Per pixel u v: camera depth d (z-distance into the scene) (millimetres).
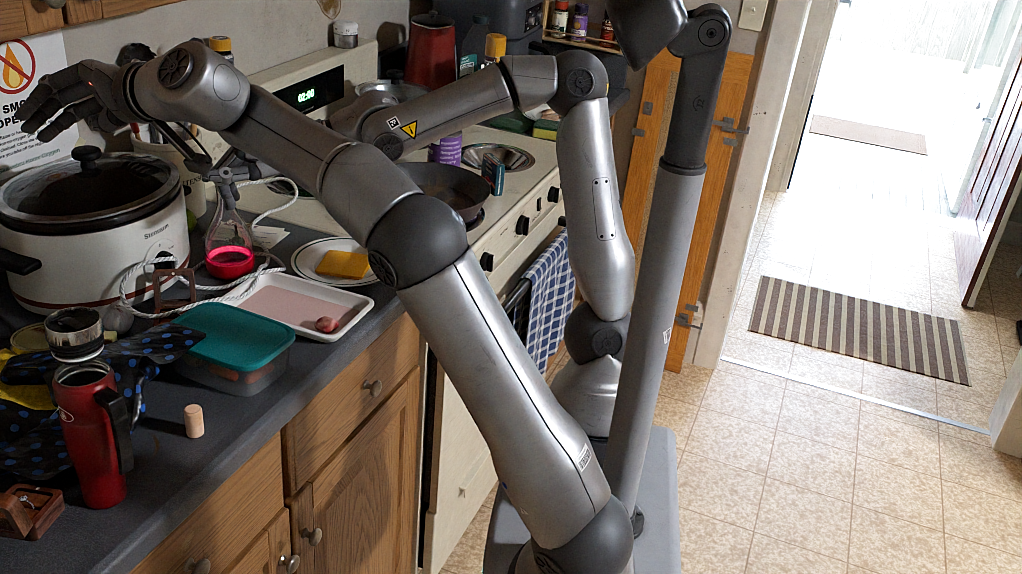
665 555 1166
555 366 2981
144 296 1382
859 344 3289
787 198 4522
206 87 871
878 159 5202
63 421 948
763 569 2258
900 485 2601
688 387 2945
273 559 1334
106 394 930
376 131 1205
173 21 1700
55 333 889
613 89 2721
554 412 875
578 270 1268
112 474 996
